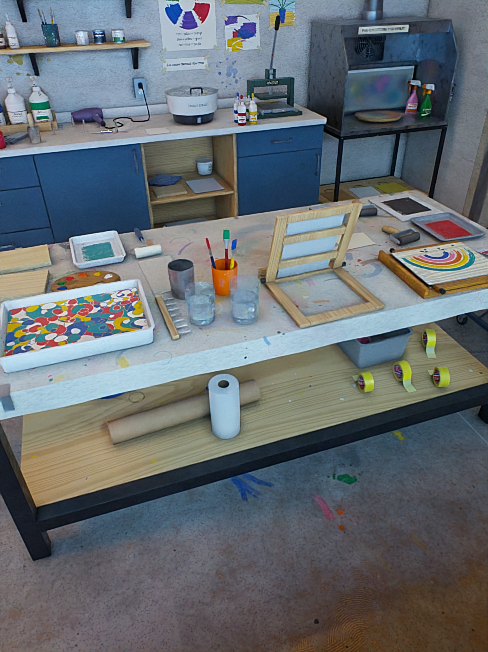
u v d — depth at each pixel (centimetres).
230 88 342.7
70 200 295.7
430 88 340.8
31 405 131.8
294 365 222.6
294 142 321.4
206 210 385.1
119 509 169.8
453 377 213.9
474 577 162.6
